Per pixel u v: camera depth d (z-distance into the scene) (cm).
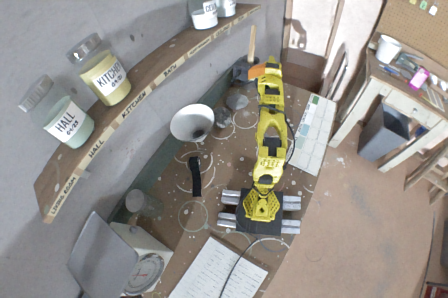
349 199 118.1
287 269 100.9
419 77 54.2
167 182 60.0
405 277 71.7
